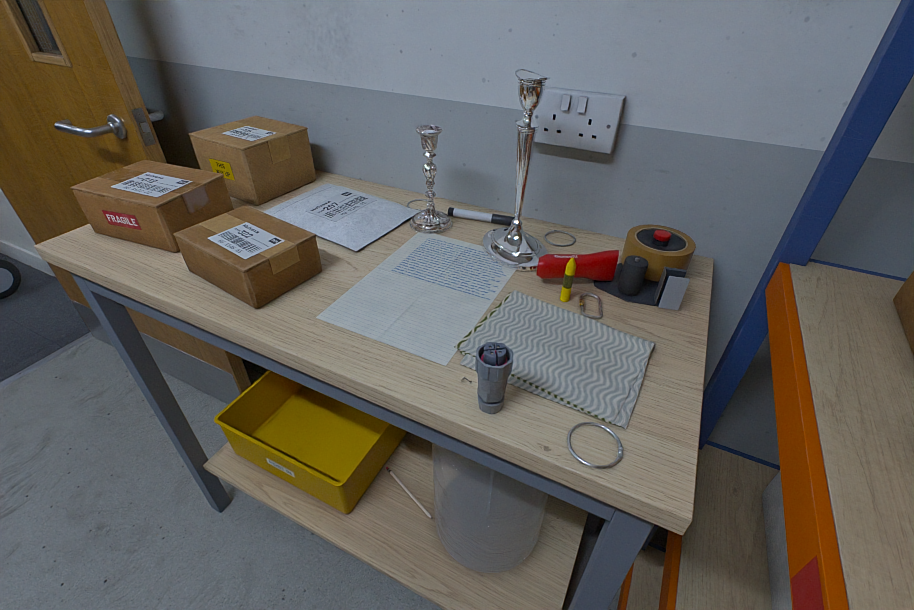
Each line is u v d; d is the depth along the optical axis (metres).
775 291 0.606
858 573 0.305
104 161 1.135
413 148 0.944
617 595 1.168
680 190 0.754
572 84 0.741
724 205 0.736
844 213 0.669
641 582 1.065
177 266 0.745
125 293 0.722
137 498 1.361
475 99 0.828
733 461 0.851
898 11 0.470
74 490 1.379
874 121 0.508
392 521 1.096
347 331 0.620
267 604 1.142
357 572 1.204
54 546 1.248
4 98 1.191
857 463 0.373
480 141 0.868
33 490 1.378
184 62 1.108
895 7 0.537
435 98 0.862
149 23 1.091
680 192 0.755
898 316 0.532
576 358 0.571
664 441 0.483
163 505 1.345
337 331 0.619
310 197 0.913
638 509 0.440
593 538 1.283
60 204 1.381
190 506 1.344
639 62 0.683
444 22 0.780
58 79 1.035
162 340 1.599
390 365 0.569
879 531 0.328
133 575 1.192
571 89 0.742
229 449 1.251
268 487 1.162
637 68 0.688
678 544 0.729
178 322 0.739
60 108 1.096
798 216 0.593
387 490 1.160
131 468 1.441
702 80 0.660
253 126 0.970
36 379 1.739
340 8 0.851
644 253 0.698
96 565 1.210
